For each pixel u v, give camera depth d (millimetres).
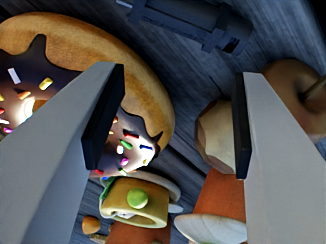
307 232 51
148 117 161
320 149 222
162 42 154
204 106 197
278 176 61
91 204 426
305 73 146
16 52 128
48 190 52
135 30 149
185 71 171
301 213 54
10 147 58
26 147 58
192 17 123
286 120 76
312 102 148
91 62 134
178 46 156
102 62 88
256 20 136
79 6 139
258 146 67
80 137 66
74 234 646
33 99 149
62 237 59
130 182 285
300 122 139
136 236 374
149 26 146
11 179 52
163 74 176
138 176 280
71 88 76
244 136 73
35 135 61
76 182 66
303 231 51
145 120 161
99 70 84
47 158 57
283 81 139
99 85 78
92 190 373
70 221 63
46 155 57
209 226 222
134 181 286
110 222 500
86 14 143
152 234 382
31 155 57
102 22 147
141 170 284
